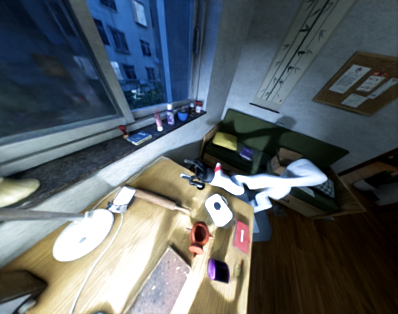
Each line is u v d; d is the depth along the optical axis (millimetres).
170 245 339
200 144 1373
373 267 1011
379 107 940
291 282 817
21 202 230
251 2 825
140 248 320
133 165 495
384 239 1262
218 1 539
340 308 765
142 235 344
